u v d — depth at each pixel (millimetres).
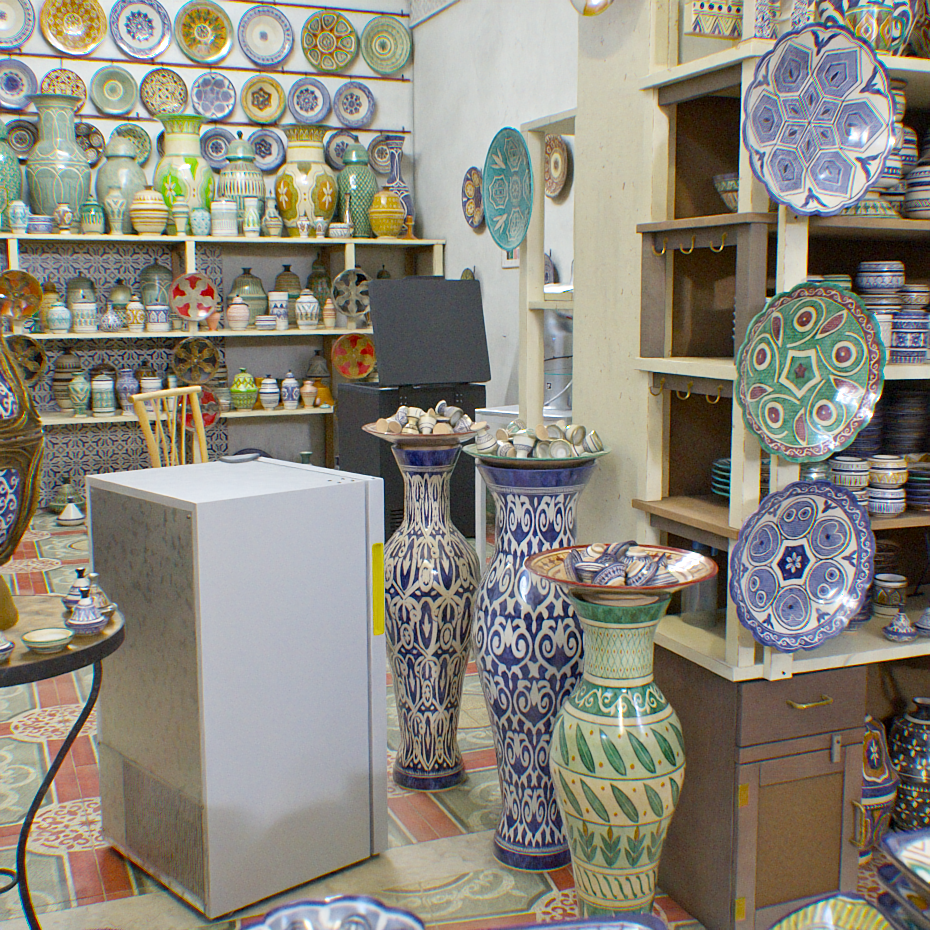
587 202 2663
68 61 6886
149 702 2492
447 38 7110
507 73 6373
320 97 7405
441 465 2943
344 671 2547
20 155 6794
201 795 2364
